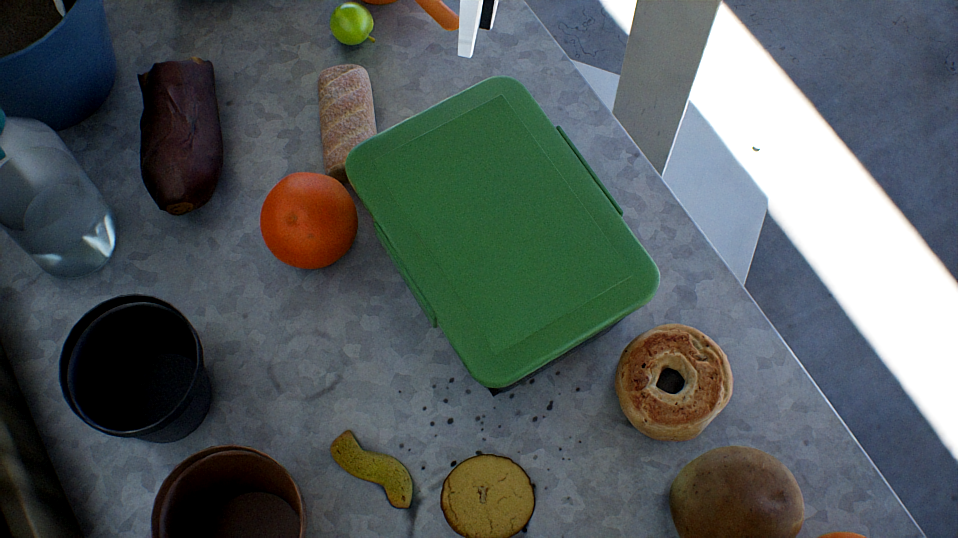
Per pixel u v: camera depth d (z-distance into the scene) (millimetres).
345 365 754
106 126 838
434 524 706
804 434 735
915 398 1650
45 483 674
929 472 1598
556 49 874
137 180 817
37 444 706
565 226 696
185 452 724
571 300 674
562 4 1977
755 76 1913
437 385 748
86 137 834
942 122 1879
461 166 714
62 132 836
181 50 871
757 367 756
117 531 699
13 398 708
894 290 1732
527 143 723
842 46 1947
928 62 1937
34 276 780
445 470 722
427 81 858
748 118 1874
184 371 747
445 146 721
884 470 1599
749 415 741
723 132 1844
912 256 1760
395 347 760
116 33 879
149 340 732
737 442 732
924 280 1741
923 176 1828
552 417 739
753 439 733
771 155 1826
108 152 828
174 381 743
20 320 764
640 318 772
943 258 1759
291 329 765
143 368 747
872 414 1639
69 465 718
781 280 1738
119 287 777
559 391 748
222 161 796
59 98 784
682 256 794
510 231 694
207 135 783
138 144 831
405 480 707
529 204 703
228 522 701
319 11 889
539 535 704
